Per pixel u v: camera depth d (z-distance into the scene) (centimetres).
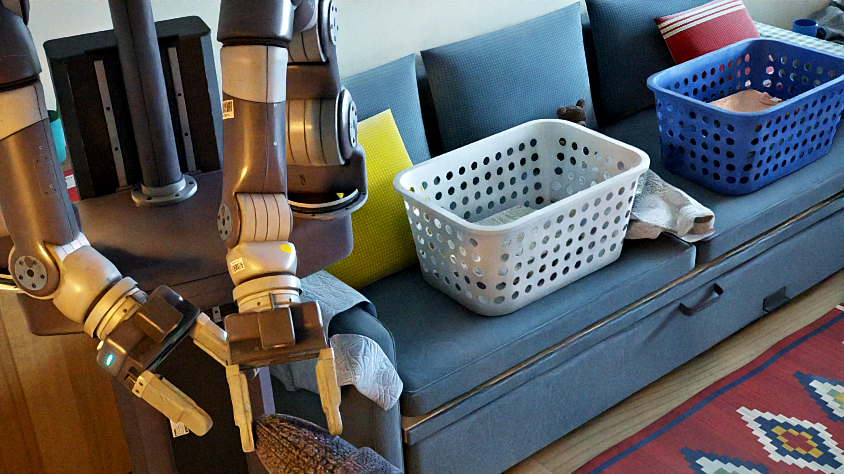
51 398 233.6
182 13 265.5
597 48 331.4
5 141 103.5
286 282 108.8
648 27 333.1
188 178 153.3
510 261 240.0
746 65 327.4
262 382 177.8
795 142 297.9
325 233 143.2
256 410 179.2
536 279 249.5
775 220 294.7
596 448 273.1
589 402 270.2
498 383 245.2
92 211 147.3
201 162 156.6
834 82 293.6
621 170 266.7
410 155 287.3
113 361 106.8
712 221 274.0
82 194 152.9
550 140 281.5
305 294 227.0
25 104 103.5
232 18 110.0
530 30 310.2
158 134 145.0
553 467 267.7
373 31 303.8
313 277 233.9
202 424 105.8
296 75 134.3
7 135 103.4
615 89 334.6
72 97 145.0
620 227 261.8
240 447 181.2
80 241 110.6
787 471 261.7
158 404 106.8
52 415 235.3
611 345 267.4
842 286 332.6
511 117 304.8
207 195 149.9
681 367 300.7
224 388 174.7
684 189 299.7
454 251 244.9
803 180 303.5
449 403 239.7
